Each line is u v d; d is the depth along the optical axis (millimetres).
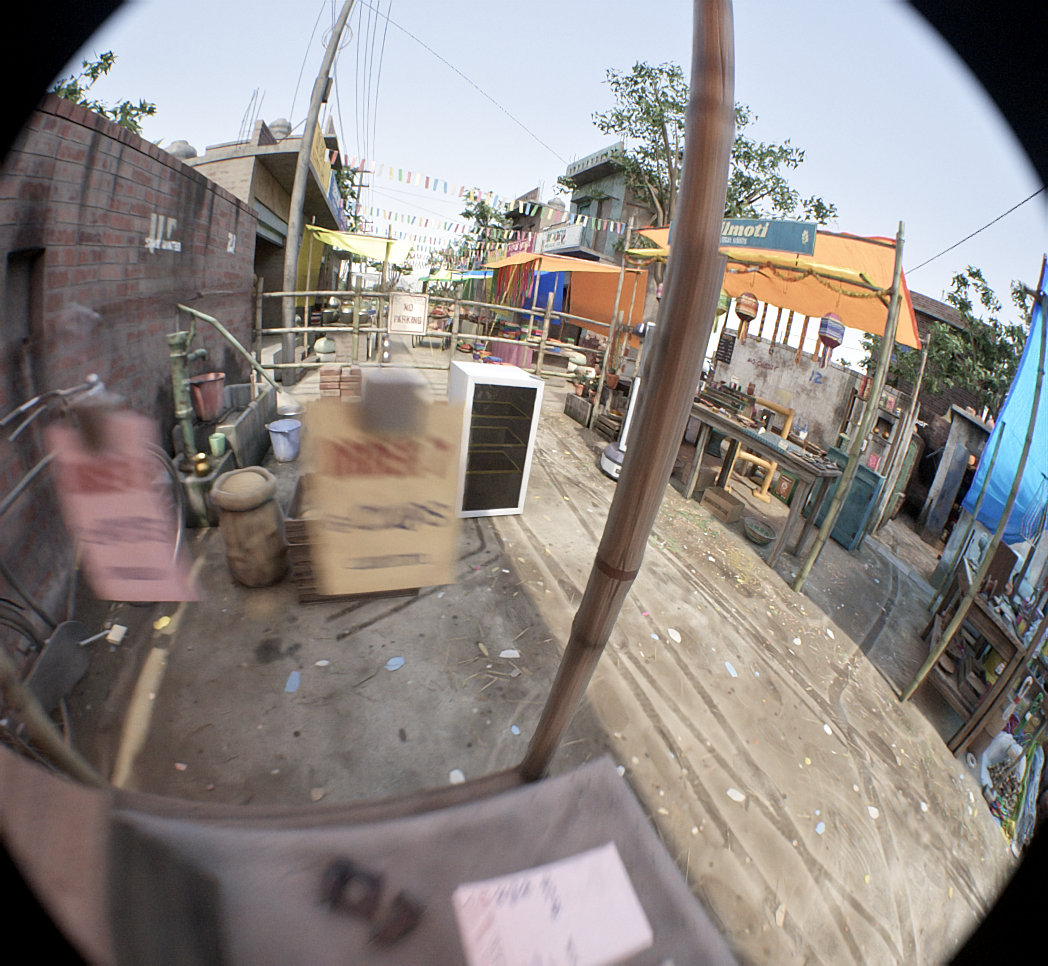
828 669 1508
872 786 827
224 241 2096
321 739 972
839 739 1098
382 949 142
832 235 1529
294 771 846
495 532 2253
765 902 573
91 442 86
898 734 1024
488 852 235
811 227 1657
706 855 773
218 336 2409
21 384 356
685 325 180
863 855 568
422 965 138
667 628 1734
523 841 247
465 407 165
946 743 827
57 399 606
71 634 516
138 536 119
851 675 1454
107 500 103
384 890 187
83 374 768
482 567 1940
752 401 3020
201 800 621
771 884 624
